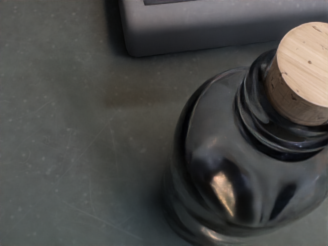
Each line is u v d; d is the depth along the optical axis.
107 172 0.159
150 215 0.154
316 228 0.156
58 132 0.163
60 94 0.169
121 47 0.180
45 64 0.174
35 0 0.185
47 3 0.185
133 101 0.170
